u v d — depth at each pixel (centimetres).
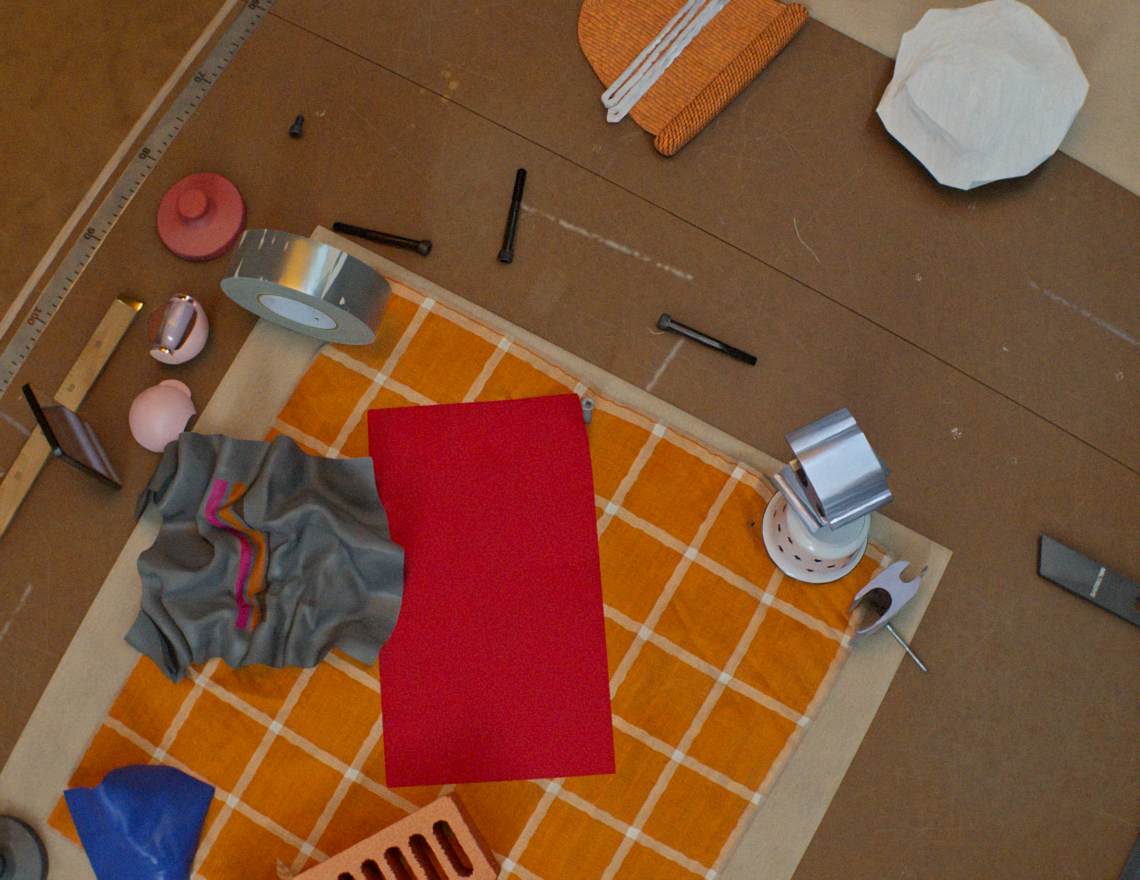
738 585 114.8
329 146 125.4
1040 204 124.6
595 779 111.5
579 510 117.0
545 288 122.1
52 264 122.5
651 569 115.8
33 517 116.6
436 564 115.8
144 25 228.9
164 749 111.7
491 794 111.2
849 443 104.7
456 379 119.8
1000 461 118.5
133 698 112.7
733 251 123.1
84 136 223.5
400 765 111.6
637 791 111.3
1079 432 119.2
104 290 121.9
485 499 117.1
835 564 112.0
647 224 123.6
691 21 128.1
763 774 111.7
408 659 113.8
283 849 109.7
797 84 127.3
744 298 122.0
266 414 119.0
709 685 113.5
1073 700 113.4
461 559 115.9
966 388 120.1
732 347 120.0
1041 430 119.2
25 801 110.4
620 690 113.4
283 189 124.3
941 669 114.1
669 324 120.1
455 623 114.6
